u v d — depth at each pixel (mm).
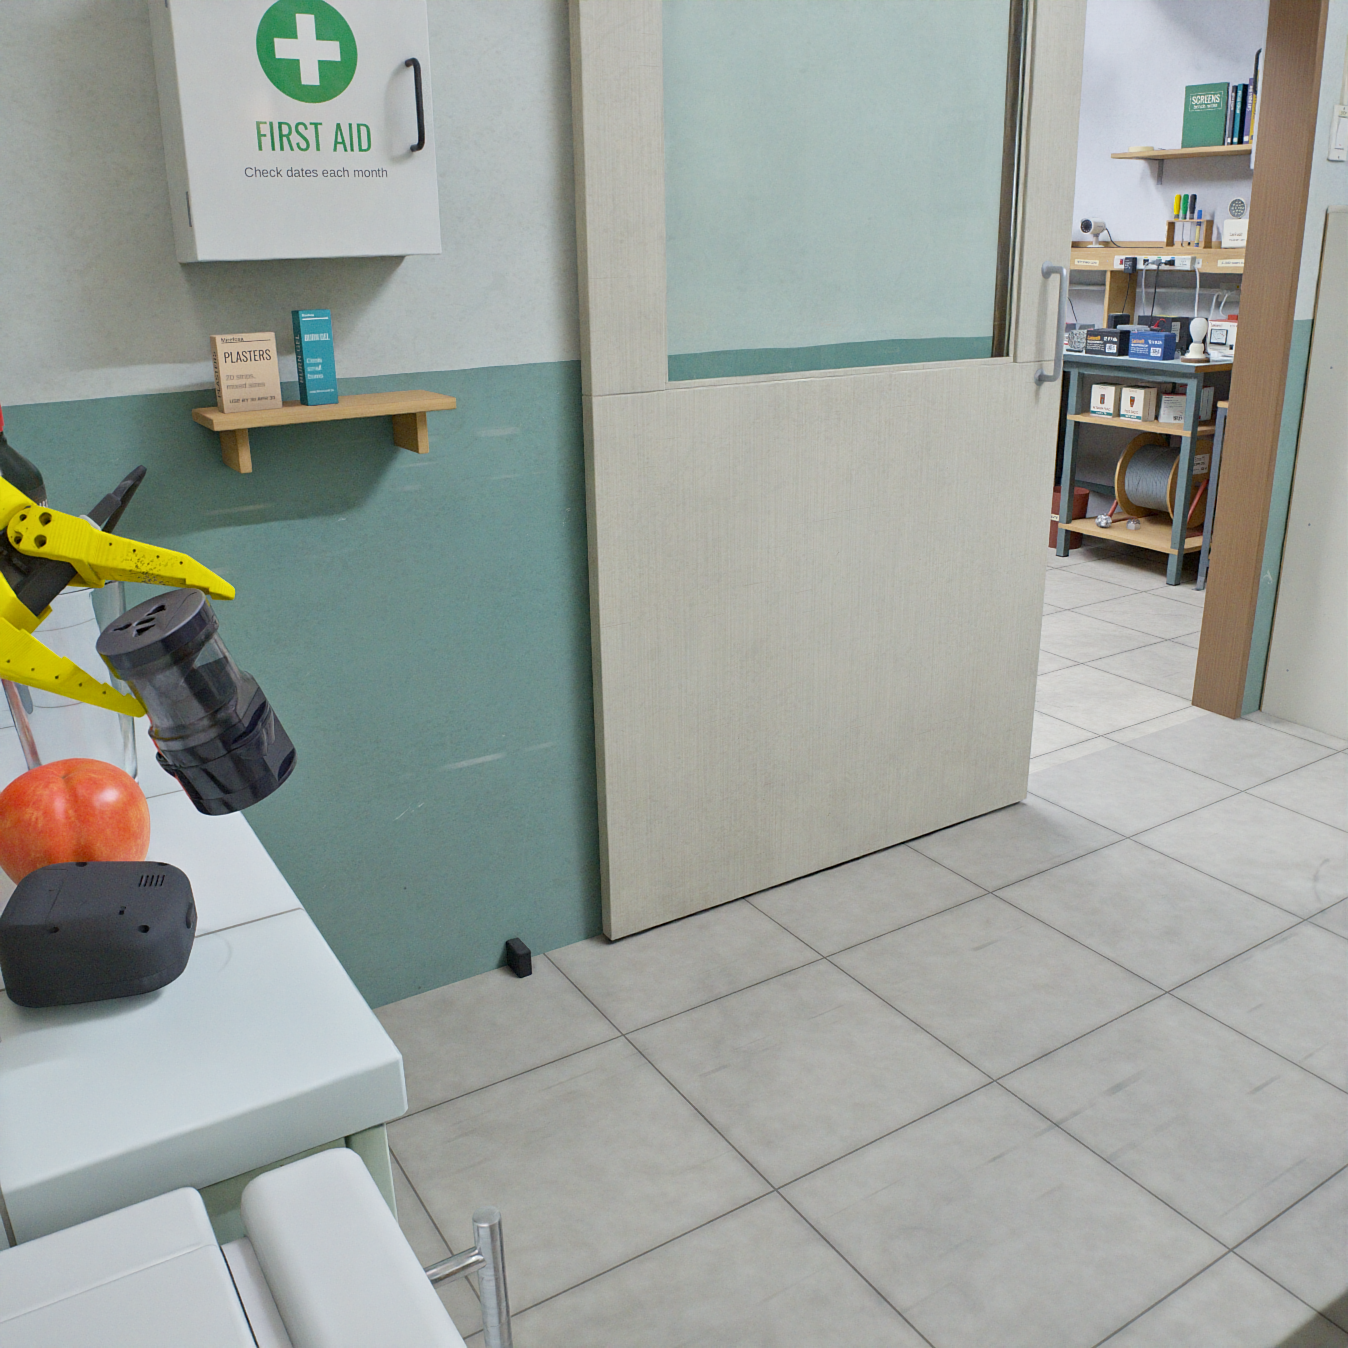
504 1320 505
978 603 2392
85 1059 535
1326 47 2599
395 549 1771
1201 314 4710
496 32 1644
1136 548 4855
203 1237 436
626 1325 1363
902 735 2377
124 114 1433
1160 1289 1390
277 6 1377
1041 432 2359
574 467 1891
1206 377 4746
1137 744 2949
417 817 1909
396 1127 1688
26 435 1472
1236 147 4225
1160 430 4234
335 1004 576
